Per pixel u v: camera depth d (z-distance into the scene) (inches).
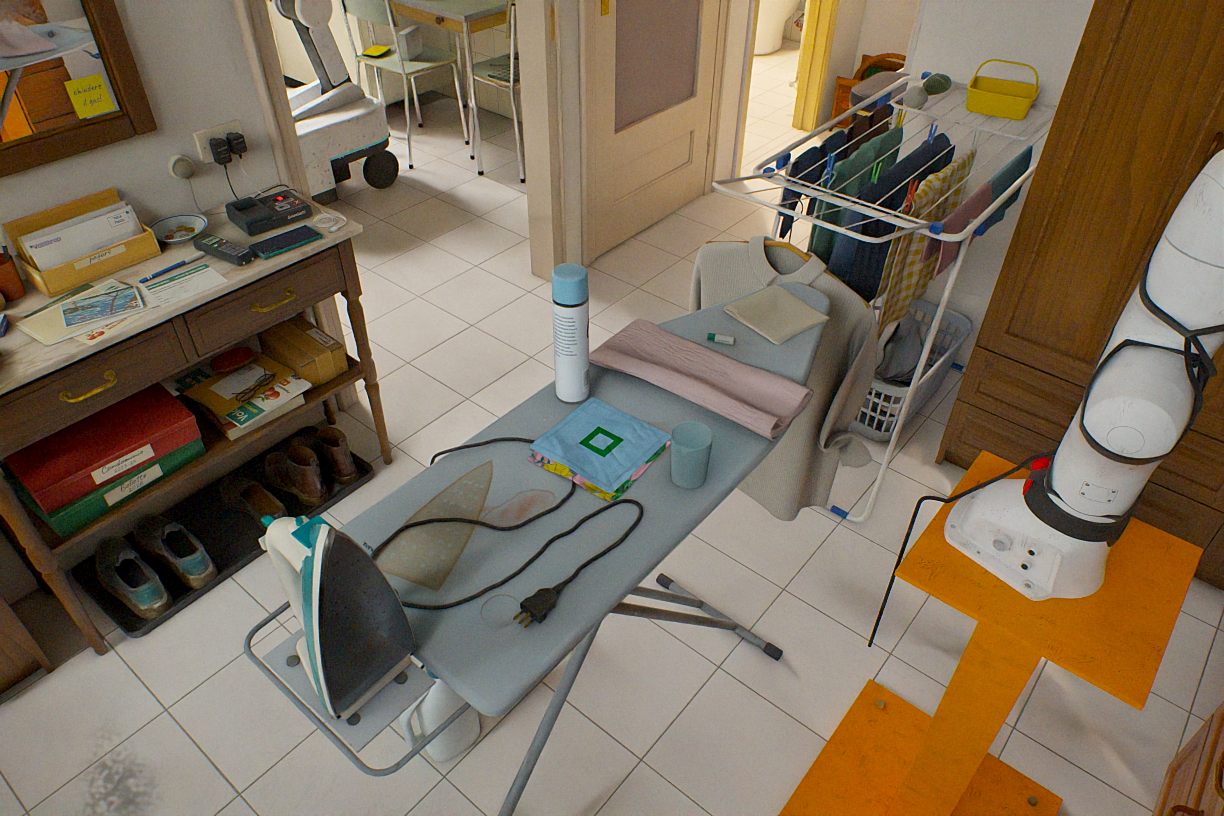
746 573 89.52
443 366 116.42
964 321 109.52
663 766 73.22
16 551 81.74
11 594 84.93
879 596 87.45
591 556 45.68
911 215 76.87
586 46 115.40
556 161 121.08
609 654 81.72
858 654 82.09
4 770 72.19
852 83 172.71
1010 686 53.84
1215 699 78.87
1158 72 68.58
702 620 73.61
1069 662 44.17
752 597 87.14
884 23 176.68
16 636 74.37
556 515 47.94
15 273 70.22
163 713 76.40
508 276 134.69
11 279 69.96
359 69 162.64
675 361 58.85
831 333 73.72
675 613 67.77
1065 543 45.59
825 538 93.45
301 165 89.61
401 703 39.51
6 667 74.86
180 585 87.16
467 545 46.15
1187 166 70.45
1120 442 38.04
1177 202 72.18
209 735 74.85
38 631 82.87
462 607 43.01
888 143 87.52
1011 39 94.99
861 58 183.41
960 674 56.20
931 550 49.89
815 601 86.85
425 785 71.68
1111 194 75.20
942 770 62.28
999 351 89.45
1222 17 64.30
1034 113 97.20
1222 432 78.99
